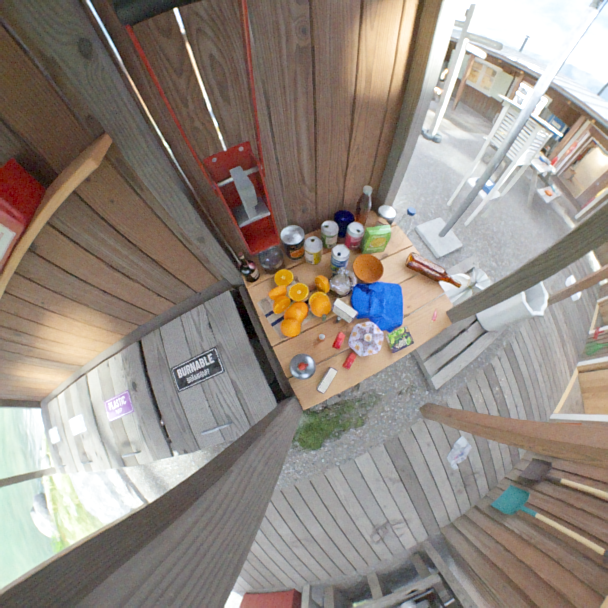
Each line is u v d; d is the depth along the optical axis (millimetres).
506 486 916
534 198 2080
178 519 62
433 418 1188
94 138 176
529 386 1294
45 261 275
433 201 1953
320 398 668
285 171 522
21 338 325
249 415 685
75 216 273
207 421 680
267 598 694
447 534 870
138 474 1252
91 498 1045
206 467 161
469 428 794
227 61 184
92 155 137
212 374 732
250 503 125
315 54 217
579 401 1059
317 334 732
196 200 473
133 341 809
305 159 508
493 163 819
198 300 848
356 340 668
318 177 593
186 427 673
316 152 499
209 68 184
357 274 770
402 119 430
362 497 1193
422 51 187
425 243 1782
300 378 643
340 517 1145
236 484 128
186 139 231
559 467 557
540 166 1377
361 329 671
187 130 292
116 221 373
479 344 1368
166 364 749
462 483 1121
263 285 796
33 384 533
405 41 177
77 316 515
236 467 145
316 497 1217
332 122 415
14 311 249
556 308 1490
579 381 1136
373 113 411
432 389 1413
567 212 2054
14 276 200
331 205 752
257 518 117
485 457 1165
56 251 289
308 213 742
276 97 304
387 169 641
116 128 168
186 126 282
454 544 711
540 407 1198
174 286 738
